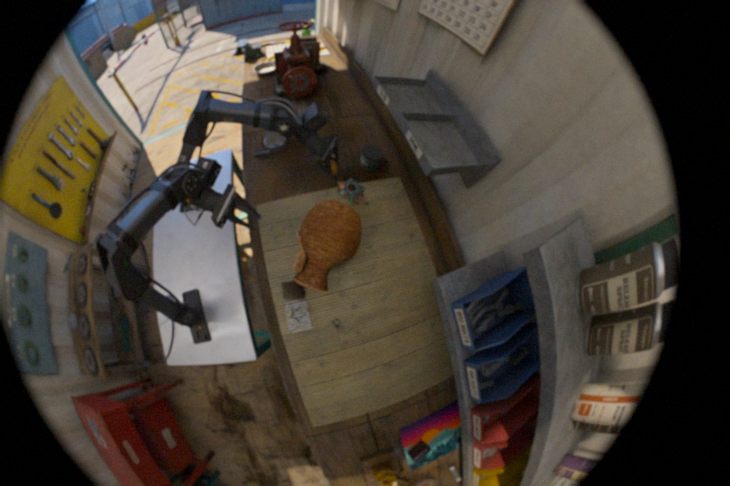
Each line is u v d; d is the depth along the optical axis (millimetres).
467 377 321
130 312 1029
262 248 635
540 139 259
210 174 438
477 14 203
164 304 386
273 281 607
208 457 846
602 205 144
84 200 844
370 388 533
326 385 528
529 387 246
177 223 675
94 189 912
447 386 543
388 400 523
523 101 247
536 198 322
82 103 558
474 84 374
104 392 513
